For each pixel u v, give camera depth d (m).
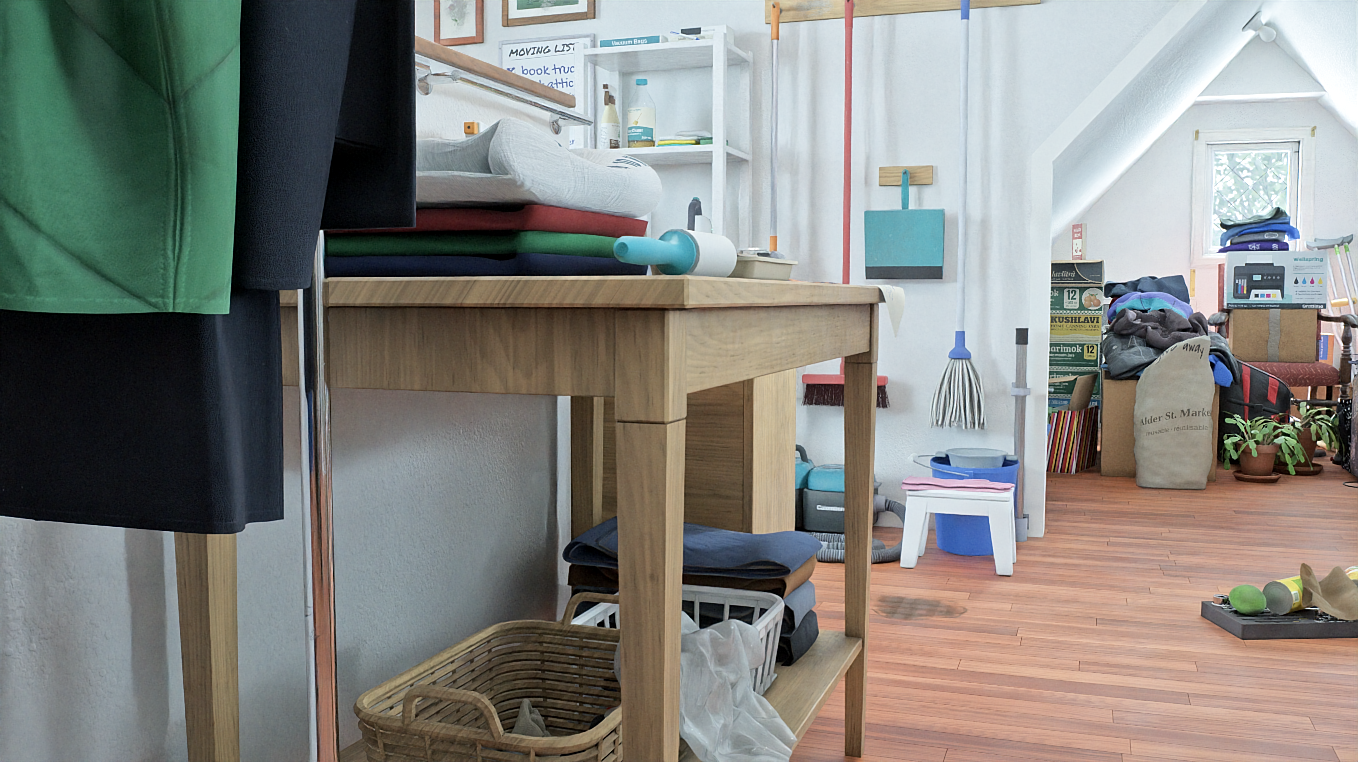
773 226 3.723
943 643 2.470
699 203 3.735
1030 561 3.240
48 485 0.587
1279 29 5.770
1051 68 3.476
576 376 0.963
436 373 1.009
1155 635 2.519
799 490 3.548
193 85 0.478
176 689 1.186
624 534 0.953
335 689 0.940
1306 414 4.932
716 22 3.827
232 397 0.564
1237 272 5.501
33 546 1.017
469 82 1.588
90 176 0.484
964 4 3.476
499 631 1.413
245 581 1.283
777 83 3.698
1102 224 6.636
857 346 1.701
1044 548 3.408
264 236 0.548
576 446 1.982
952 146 3.593
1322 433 4.898
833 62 3.703
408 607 1.598
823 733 1.958
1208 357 4.428
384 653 1.545
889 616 2.682
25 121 0.463
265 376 0.598
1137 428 4.532
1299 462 4.823
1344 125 6.142
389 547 1.551
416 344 1.014
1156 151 6.509
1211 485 4.550
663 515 0.940
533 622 1.431
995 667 2.307
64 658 1.051
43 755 1.029
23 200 0.465
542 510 1.985
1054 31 3.466
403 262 1.010
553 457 2.020
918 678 2.242
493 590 1.827
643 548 0.949
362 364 1.034
